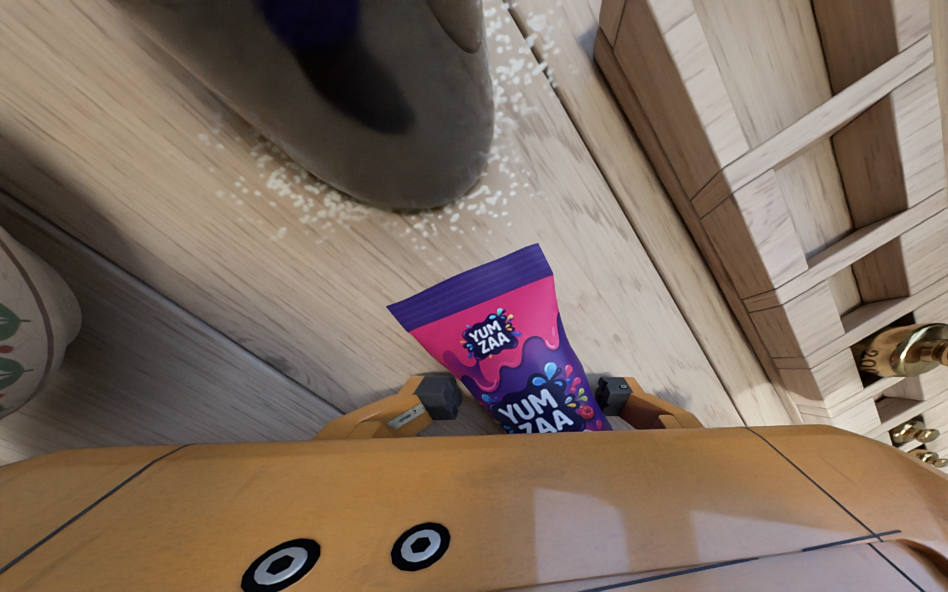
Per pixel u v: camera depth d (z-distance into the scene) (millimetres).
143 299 82
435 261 91
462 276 77
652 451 56
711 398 133
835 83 82
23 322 56
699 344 122
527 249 75
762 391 137
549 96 79
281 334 92
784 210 81
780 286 92
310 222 81
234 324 89
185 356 90
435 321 84
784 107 83
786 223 83
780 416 146
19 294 55
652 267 103
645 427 94
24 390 62
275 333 92
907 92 74
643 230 97
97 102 66
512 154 83
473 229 88
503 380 83
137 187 73
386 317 95
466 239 90
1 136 65
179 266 81
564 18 73
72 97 65
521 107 79
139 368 89
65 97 65
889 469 57
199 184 74
